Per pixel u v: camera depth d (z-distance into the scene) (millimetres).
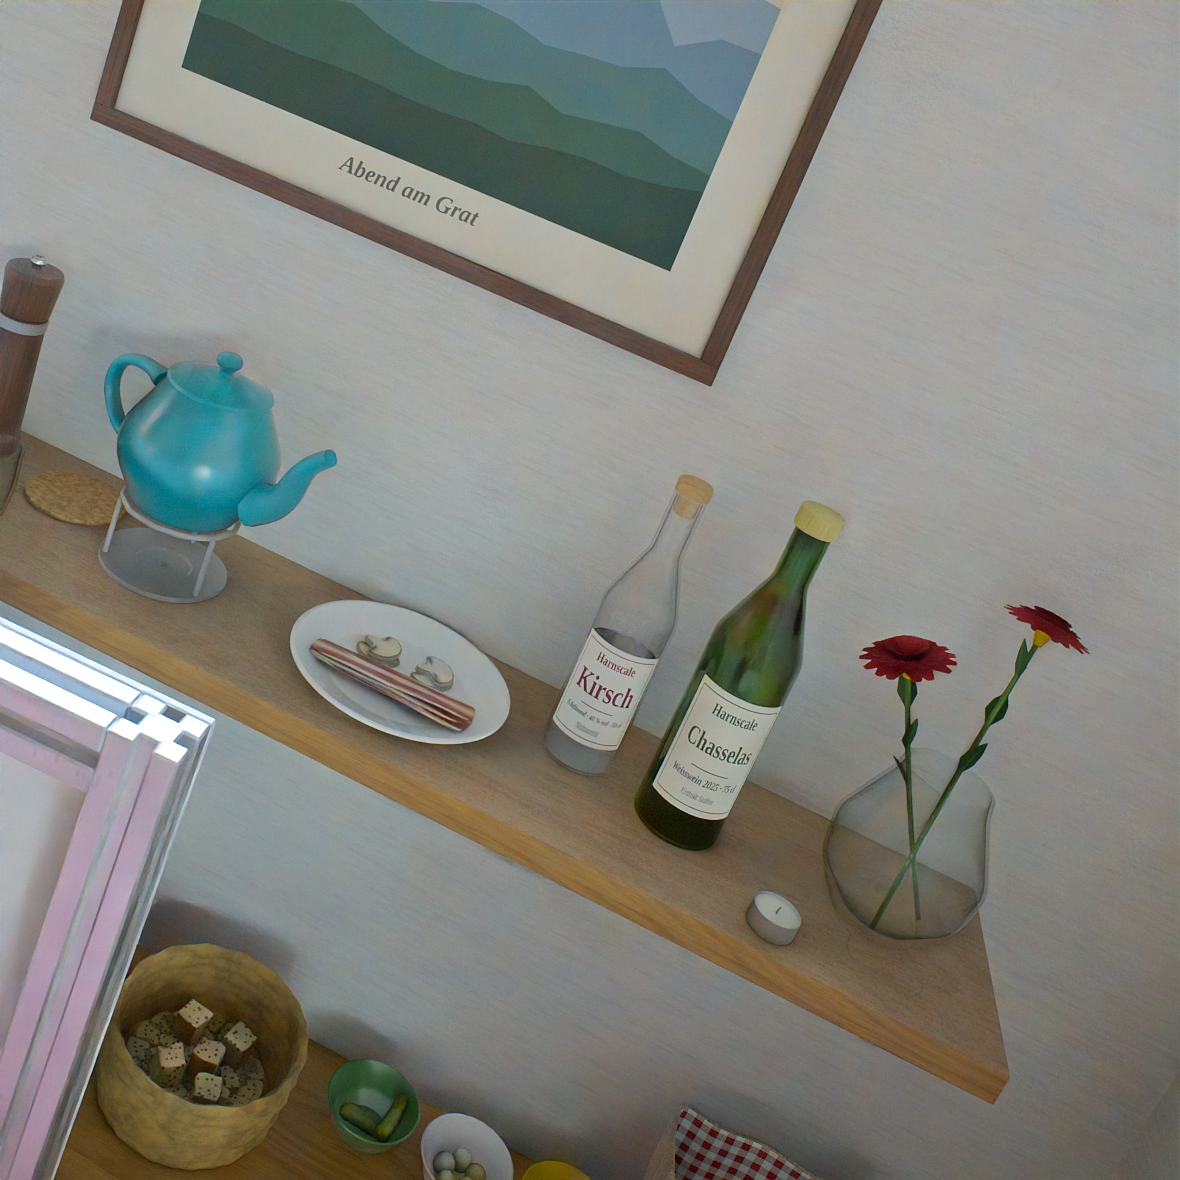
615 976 1250
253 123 1161
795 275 1079
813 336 1085
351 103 1134
